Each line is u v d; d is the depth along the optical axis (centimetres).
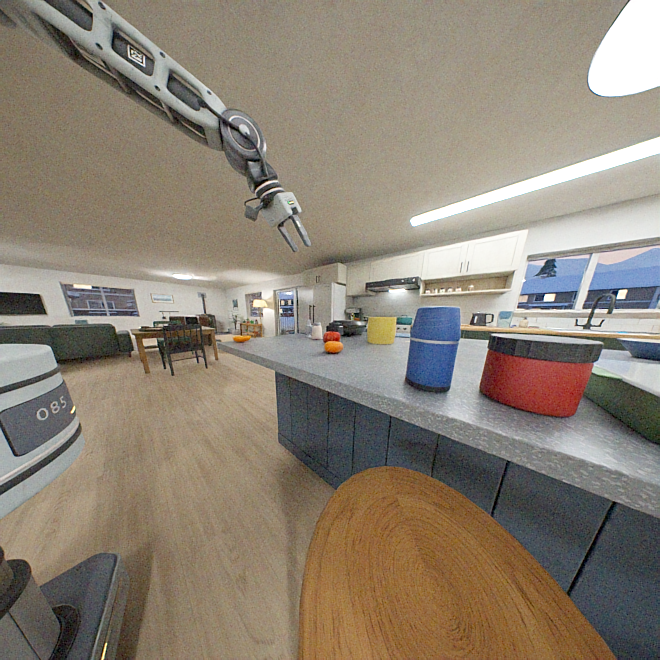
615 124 85.8
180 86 24.2
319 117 83.9
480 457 39.7
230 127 26.9
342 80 70.5
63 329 238.7
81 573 39.3
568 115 82.1
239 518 64.5
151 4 53.5
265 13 55.0
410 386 28.2
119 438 104.9
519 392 21.0
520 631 16.8
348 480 31.7
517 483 36.2
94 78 70.6
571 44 60.7
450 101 77.1
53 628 30.3
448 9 53.9
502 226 184.6
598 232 152.6
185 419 124.2
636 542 28.0
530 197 139.1
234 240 226.2
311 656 15.4
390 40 60.1
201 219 176.2
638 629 29.3
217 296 675.6
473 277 199.9
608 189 129.6
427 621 17.3
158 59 22.1
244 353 53.3
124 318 491.5
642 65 36.4
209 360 279.8
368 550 22.5
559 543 33.7
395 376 32.7
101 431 110.9
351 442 65.0
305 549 56.2
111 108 81.0
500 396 22.7
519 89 72.8
